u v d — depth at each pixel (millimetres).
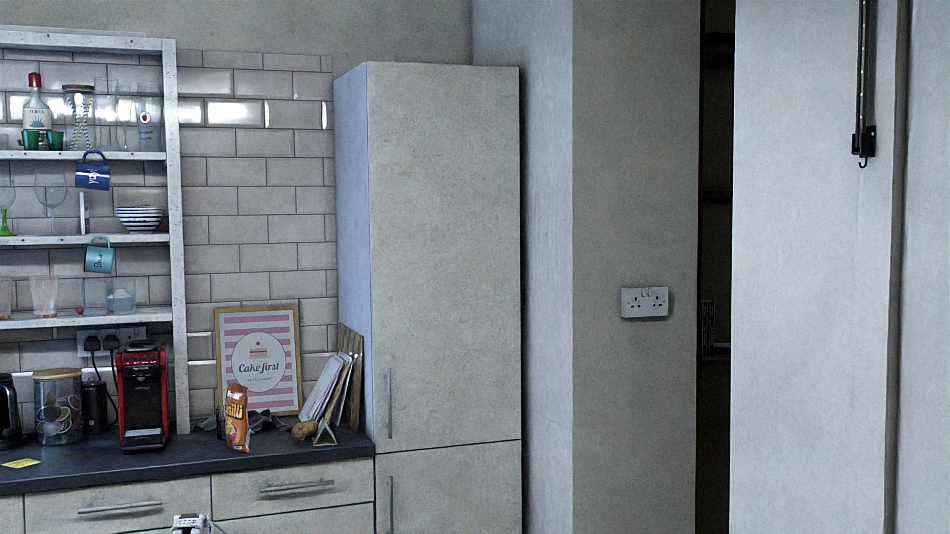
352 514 2933
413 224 2928
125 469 2679
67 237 2901
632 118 2789
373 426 2955
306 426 2898
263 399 3283
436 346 2984
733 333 1963
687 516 2959
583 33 2714
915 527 1548
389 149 2884
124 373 2841
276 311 3333
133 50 3043
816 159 1704
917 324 1527
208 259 3255
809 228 1729
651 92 2803
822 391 1713
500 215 3023
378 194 2883
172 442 2959
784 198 1791
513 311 3064
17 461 2763
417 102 2903
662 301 2841
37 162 3054
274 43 3282
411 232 2928
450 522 3046
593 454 2830
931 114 1487
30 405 3102
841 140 1642
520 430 3105
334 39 3351
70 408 2977
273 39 3280
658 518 2924
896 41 1518
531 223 3034
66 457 2802
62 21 3055
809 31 1710
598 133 2755
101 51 3061
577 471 2816
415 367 2966
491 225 3015
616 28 2748
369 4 3383
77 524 2665
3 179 3025
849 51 1616
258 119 3276
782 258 1804
